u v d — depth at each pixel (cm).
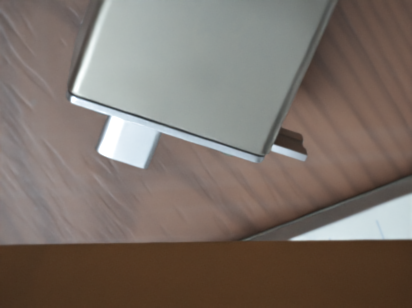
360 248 5.3
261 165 25.5
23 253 5.3
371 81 24.6
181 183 25.6
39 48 23.9
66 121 24.7
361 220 25.3
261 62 21.1
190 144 25.1
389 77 24.6
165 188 25.6
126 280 5.0
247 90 21.4
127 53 20.9
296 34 20.9
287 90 21.4
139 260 5.2
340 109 24.9
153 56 20.9
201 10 20.6
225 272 5.1
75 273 5.1
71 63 22.3
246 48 20.9
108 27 20.6
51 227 26.0
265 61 21.1
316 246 5.3
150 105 21.4
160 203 25.8
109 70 21.0
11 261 5.2
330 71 24.4
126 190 25.6
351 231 25.5
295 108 24.8
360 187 25.8
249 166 25.5
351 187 25.8
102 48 20.8
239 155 22.1
